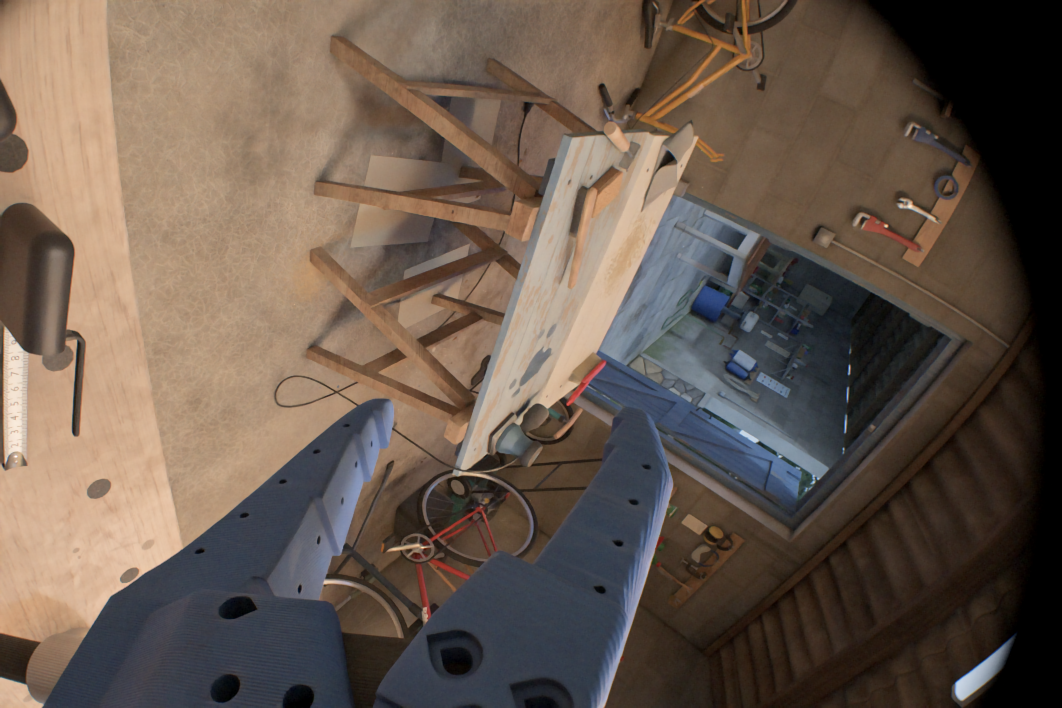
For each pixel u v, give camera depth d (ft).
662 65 8.431
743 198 8.584
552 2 5.792
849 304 34.795
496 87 6.004
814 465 21.027
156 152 3.602
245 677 0.175
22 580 1.195
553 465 13.849
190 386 5.147
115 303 1.014
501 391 4.715
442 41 4.974
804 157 7.723
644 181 4.451
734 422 22.577
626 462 0.312
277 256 5.057
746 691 11.216
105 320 1.017
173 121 3.559
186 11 3.152
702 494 11.465
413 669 0.172
